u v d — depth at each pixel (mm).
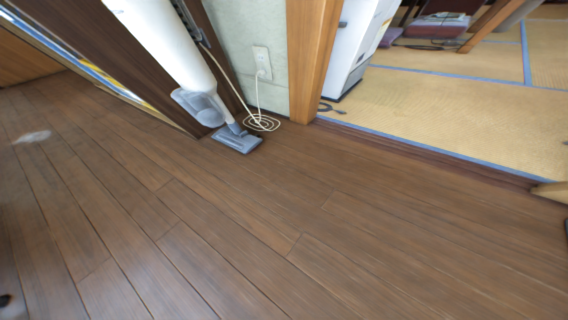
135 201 540
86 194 577
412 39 1299
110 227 488
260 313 337
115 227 487
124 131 812
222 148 669
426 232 407
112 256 435
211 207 502
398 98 791
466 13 1286
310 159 591
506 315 305
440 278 348
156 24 240
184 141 720
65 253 450
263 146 656
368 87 881
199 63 322
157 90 467
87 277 407
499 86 782
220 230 454
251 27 426
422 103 748
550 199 431
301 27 349
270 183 539
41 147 785
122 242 456
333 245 406
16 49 1306
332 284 357
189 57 300
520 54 975
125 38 354
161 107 506
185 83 349
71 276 413
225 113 510
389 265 370
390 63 1050
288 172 562
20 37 824
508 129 602
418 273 356
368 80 931
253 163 602
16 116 1024
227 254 414
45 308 374
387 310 323
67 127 884
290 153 618
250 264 395
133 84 415
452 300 325
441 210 437
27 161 725
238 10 402
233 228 455
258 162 603
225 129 693
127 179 605
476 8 1246
